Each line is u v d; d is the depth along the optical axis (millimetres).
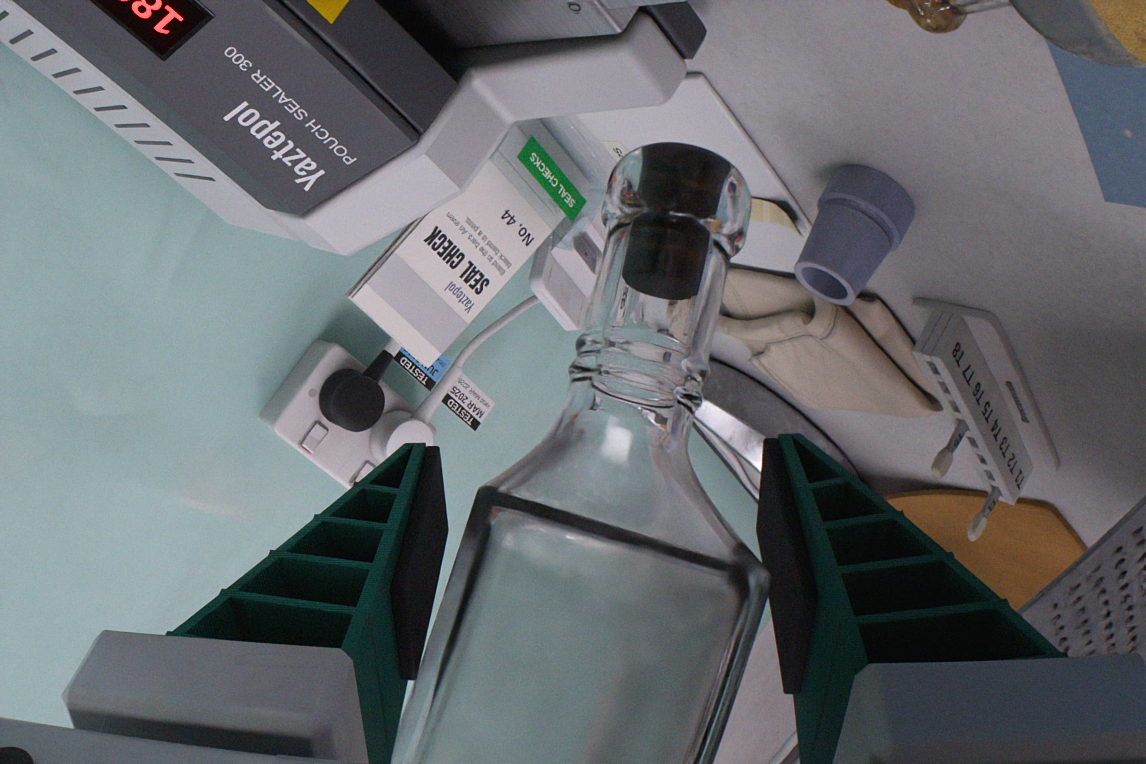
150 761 83
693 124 409
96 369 663
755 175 405
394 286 554
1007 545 485
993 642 73
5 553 682
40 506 679
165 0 393
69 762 85
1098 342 291
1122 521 238
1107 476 348
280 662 93
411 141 408
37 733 90
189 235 654
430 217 539
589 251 638
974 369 364
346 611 104
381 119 404
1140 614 267
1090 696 55
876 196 333
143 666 99
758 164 395
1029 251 292
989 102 255
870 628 78
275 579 119
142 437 683
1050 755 54
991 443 378
